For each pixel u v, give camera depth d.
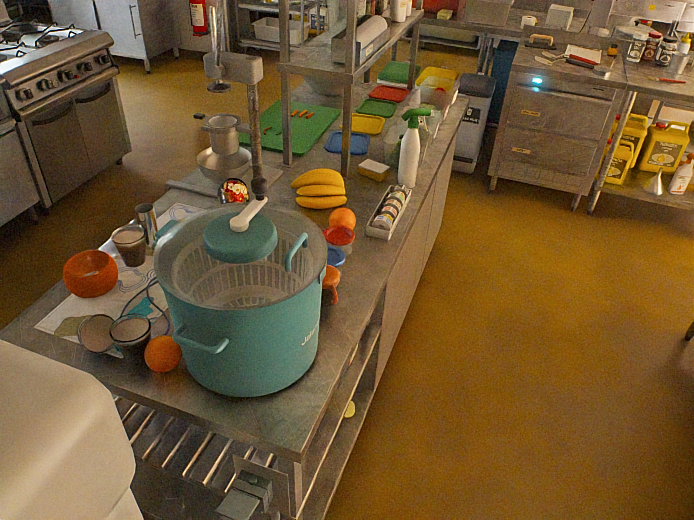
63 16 5.031
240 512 1.062
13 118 2.737
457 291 2.798
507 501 1.903
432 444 2.078
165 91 4.786
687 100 2.819
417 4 2.319
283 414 1.103
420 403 2.230
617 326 2.636
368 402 1.982
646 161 3.446
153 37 4.995
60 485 0.624
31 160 2.891
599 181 3.283
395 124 2.249
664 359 2.472
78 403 0.654
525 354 2.468
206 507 1.642
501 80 3.829
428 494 1.915
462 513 1.863
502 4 3.494
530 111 3.133
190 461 1.386
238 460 1.138
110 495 0.732
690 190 3.303
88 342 1.153
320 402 1.130
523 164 3.358
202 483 1.343
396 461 2.015
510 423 2.167
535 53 3.215
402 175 1.809
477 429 2.140
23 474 0.582
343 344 1.263
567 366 2.419
